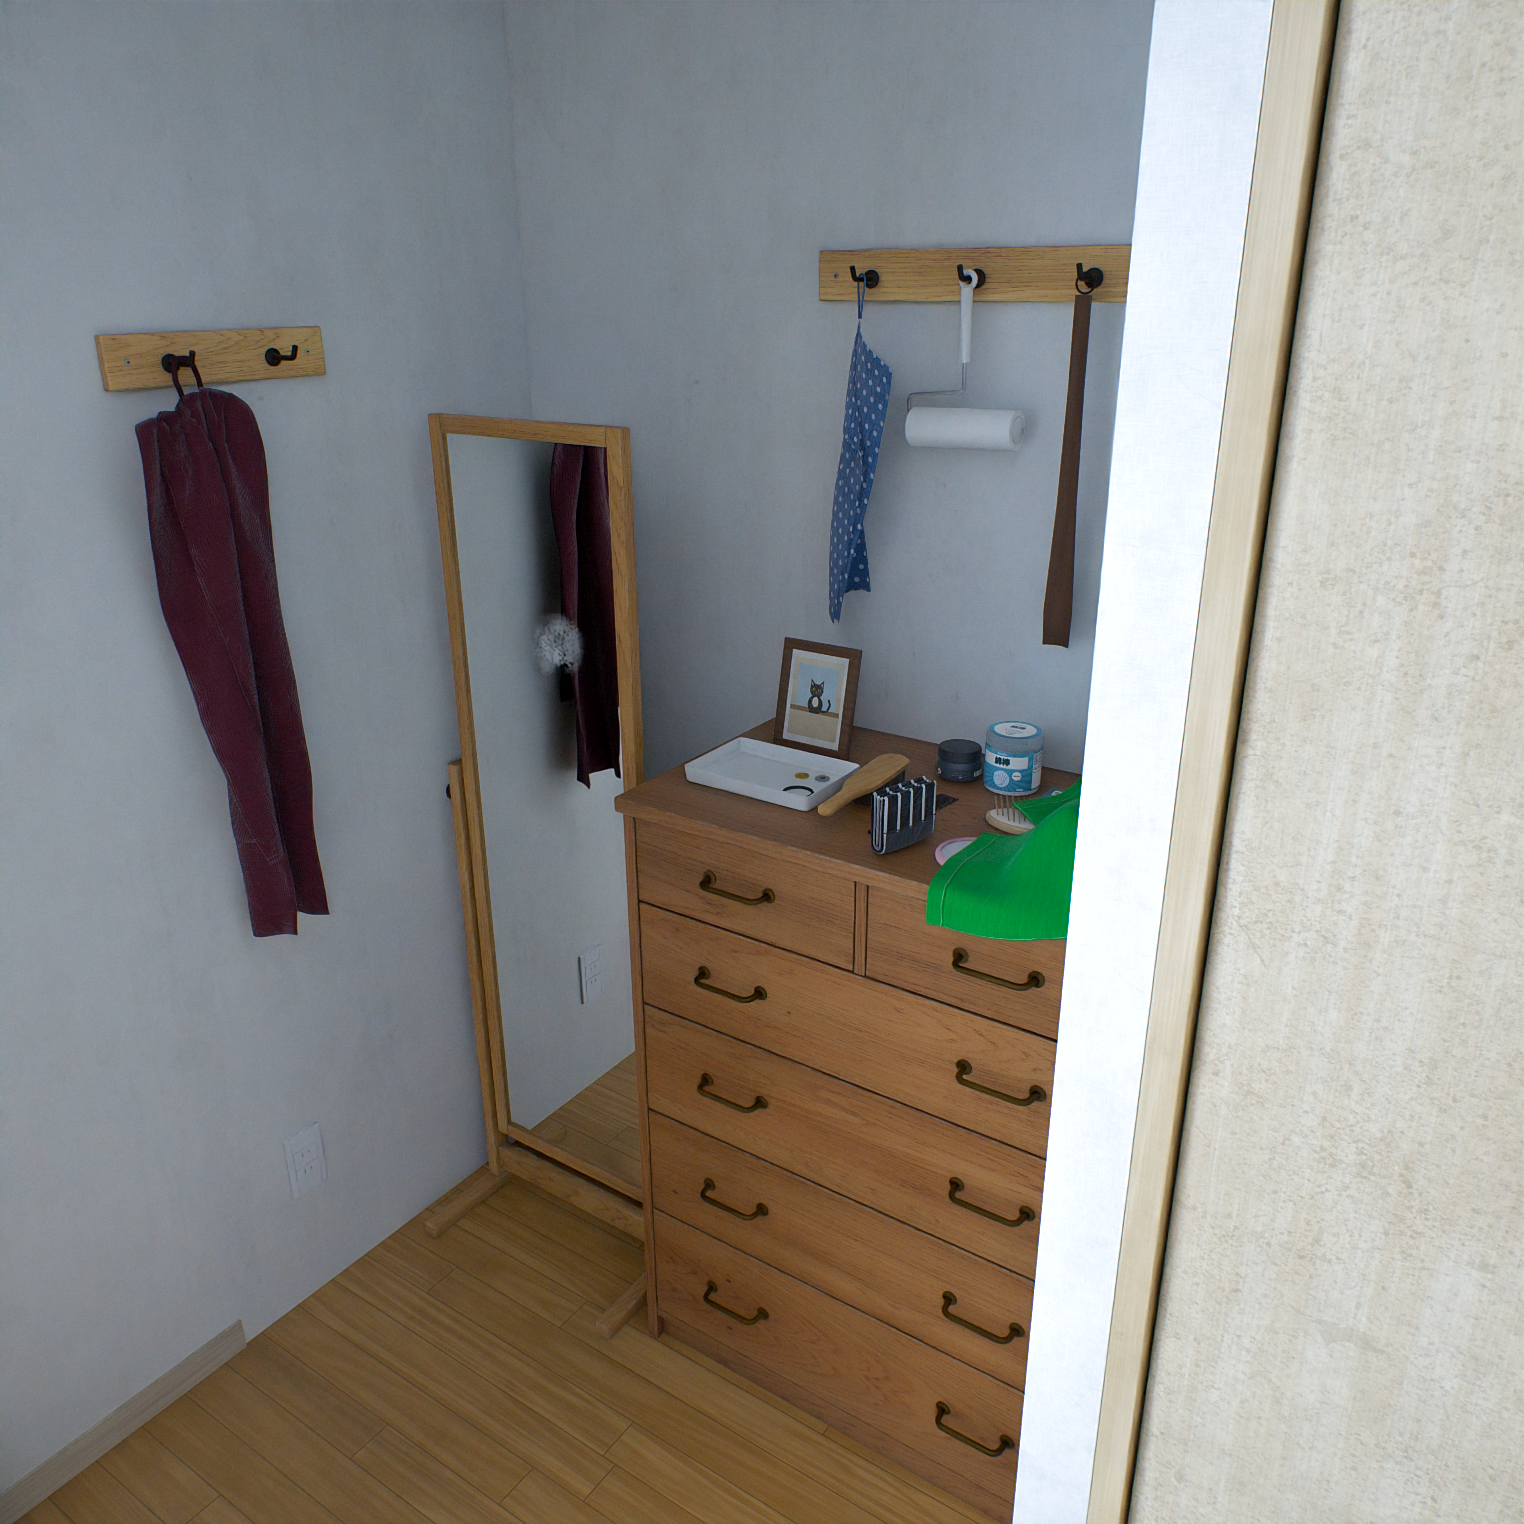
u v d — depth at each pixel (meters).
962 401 1.800
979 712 1.938
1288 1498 1.042
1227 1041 0.948
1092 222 1.625
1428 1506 0.970
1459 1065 0.855
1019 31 1.605
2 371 1.531
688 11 1.860
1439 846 0.820
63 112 1.530
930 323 1.792
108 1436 1.952
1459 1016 0.845
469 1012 2.457
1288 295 0.764
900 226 1.774
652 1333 2.161
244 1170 2.078
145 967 1.853
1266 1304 0.998
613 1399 2.042
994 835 1.631
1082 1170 1.046
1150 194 0.789
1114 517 0.864
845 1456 1.941
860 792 1.723
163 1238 1.973
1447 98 0.698
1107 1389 1.102
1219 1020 0.947
